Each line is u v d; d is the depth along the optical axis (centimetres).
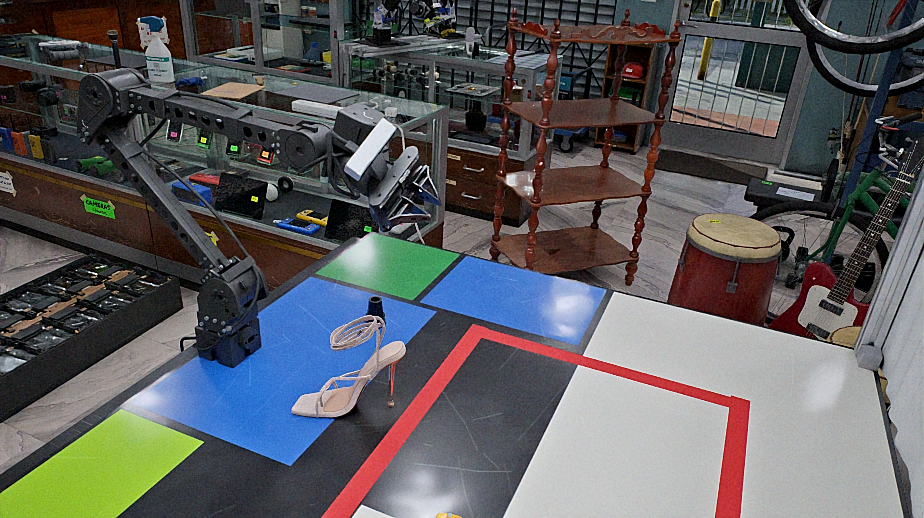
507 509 99.3
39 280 284.3
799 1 258.2
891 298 135.2
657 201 455.5
